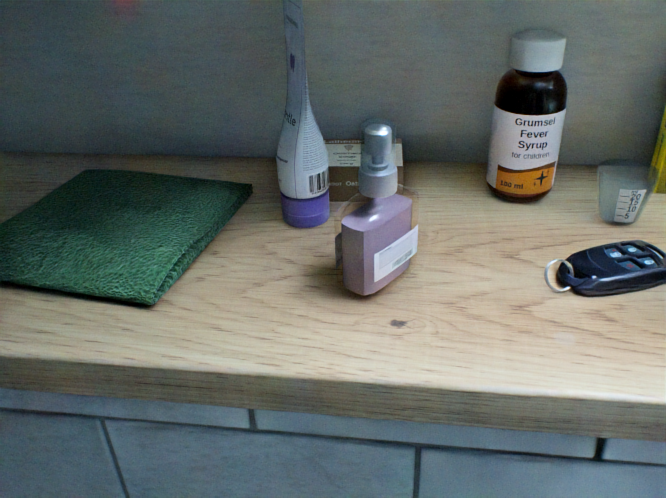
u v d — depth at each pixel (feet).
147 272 1.270
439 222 1.483
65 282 1.279
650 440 1.026
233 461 1.300
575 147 1.712
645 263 1.237
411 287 1.262
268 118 1.794
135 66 1.767
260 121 1.802
